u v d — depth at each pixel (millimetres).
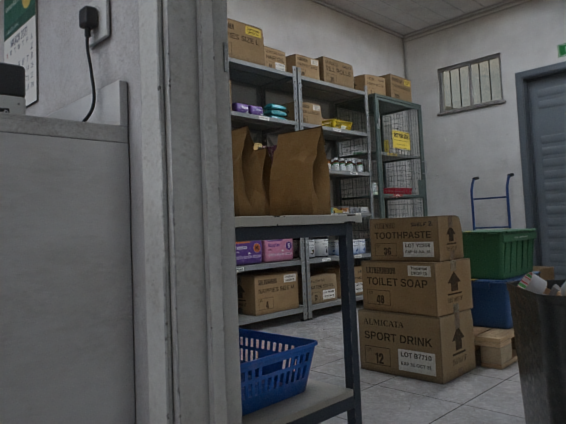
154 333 806
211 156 838
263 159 1398
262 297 3697
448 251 2405
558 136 4933
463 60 5513
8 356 736
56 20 1138
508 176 4949
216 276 827
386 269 2491
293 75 4039
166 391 779
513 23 5144
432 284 2301
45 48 1183
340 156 5064
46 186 791
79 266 817
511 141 5142
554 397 1421
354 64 5341
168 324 787
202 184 834
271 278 3770
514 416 1858
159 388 793
